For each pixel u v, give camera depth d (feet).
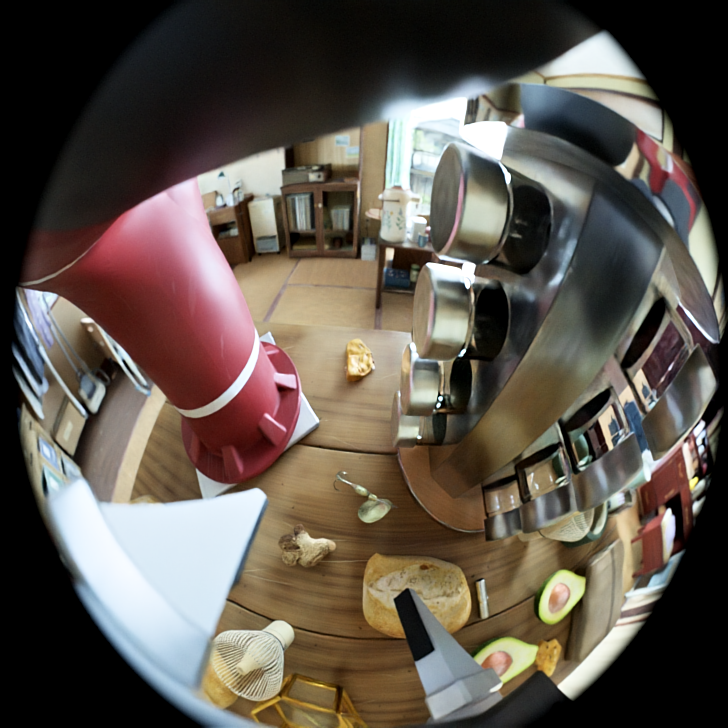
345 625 0.386
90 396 1.901
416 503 0.652
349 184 5.204
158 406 2.936
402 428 0.595
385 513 0.652
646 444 1.553
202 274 0.404
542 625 0.234
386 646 0.334
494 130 0.176
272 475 0.710
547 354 0.243
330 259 6.859
